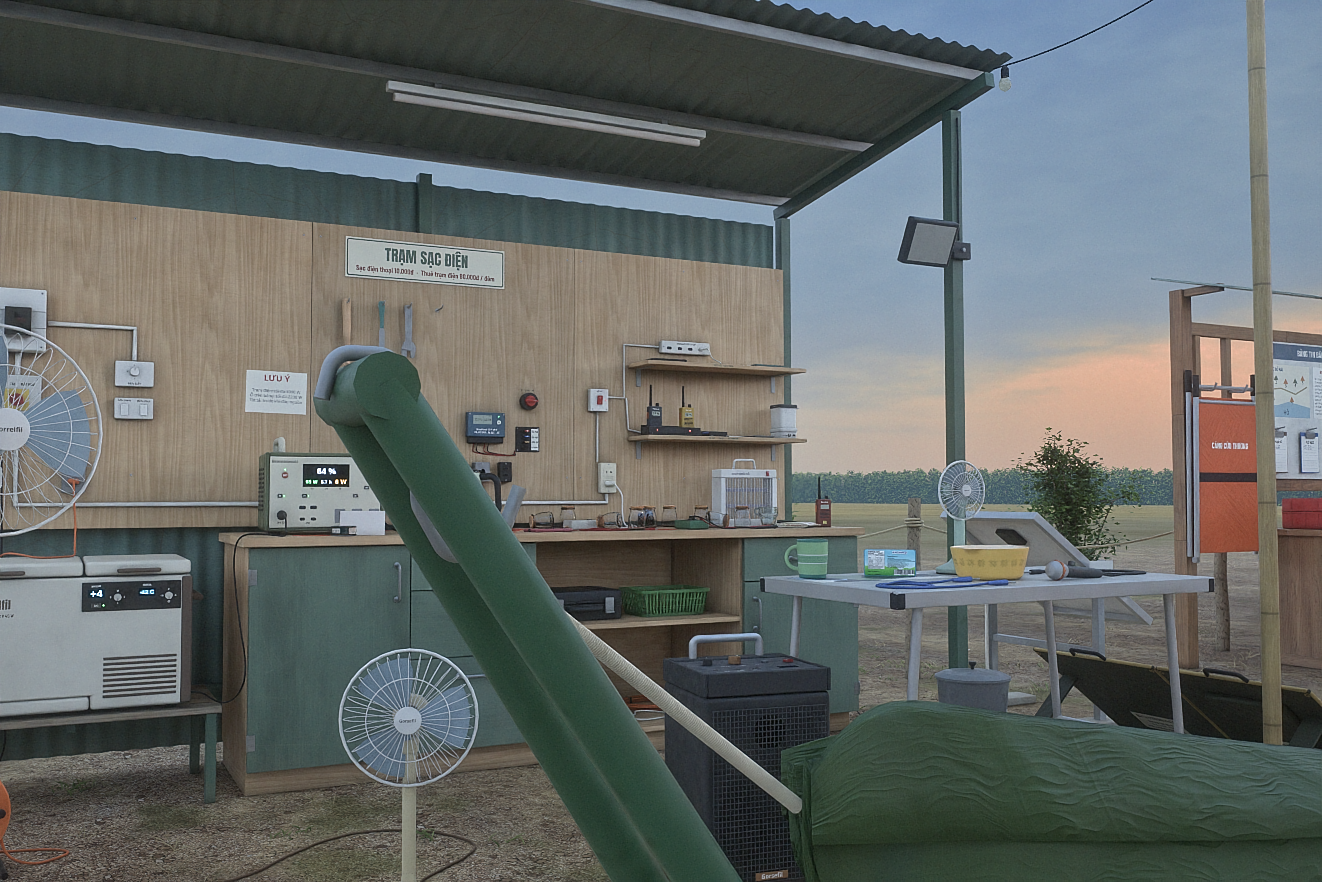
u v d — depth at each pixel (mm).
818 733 2875
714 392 5321
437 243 4763
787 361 5536
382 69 4079
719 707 2803
